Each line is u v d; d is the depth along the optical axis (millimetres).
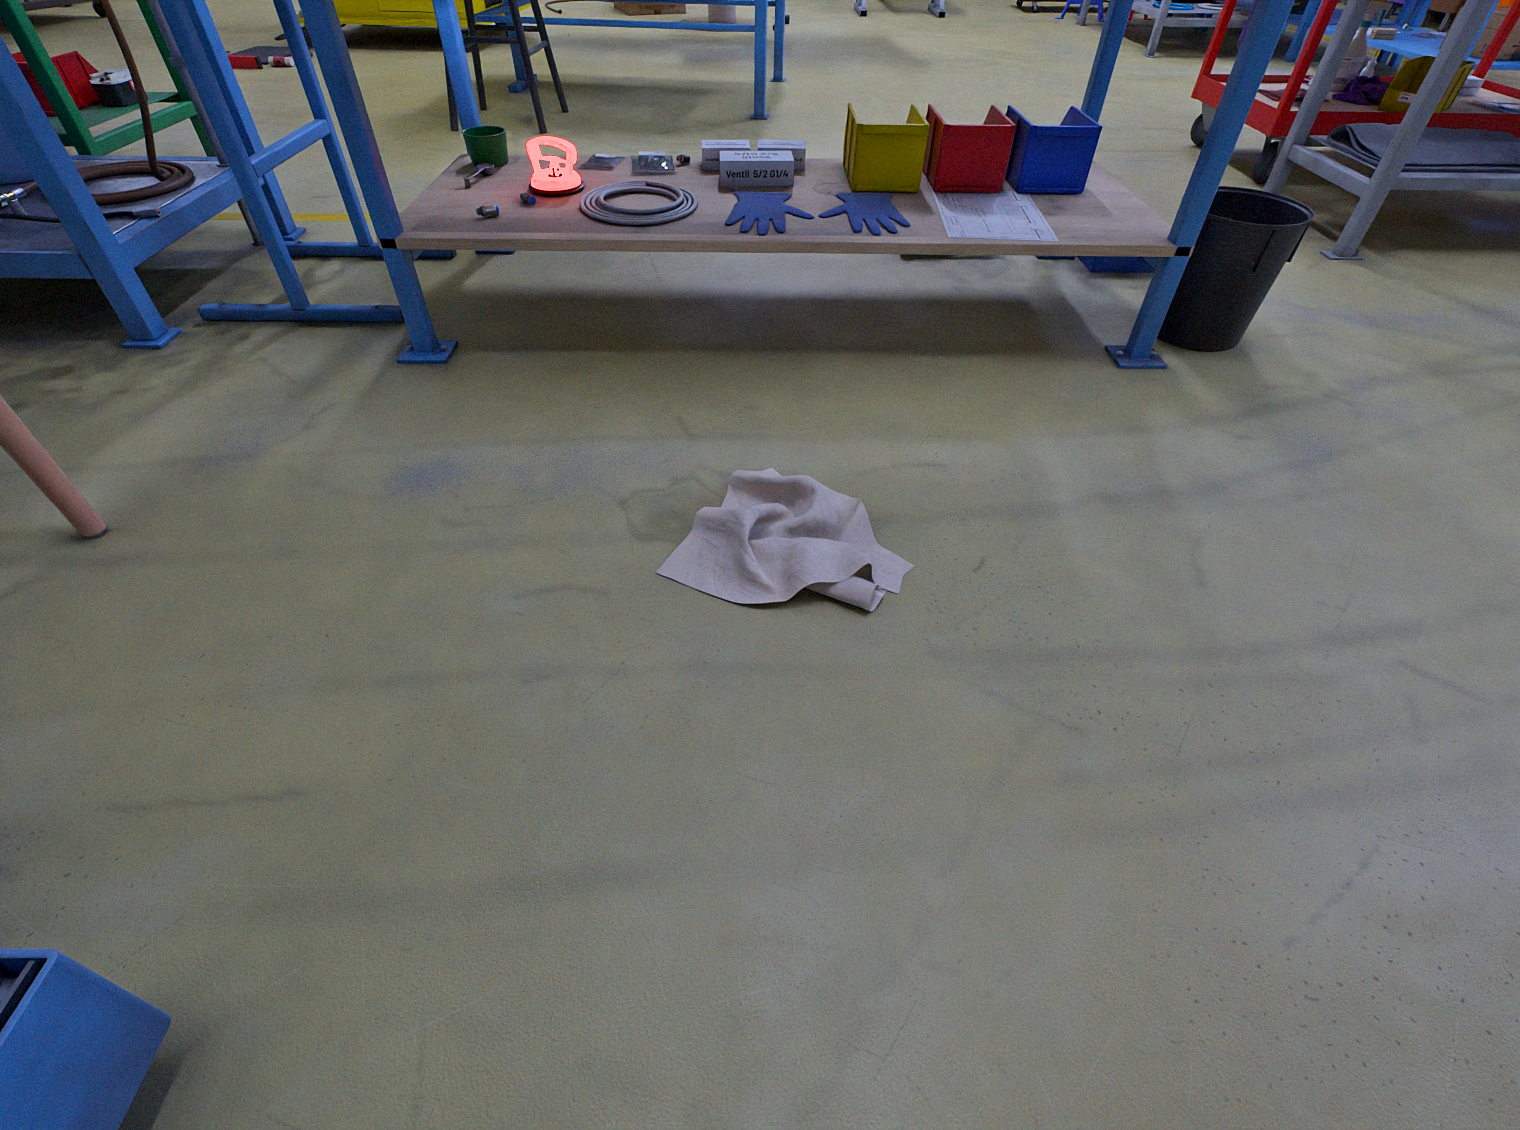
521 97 3271
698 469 1260
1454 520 1187
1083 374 1519
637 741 866
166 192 1686
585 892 737
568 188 1549
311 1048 637
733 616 1013
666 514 1171
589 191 1546
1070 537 1144
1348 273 1929
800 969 688
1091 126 1514
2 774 824
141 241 1517
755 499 1197
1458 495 1236
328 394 1422
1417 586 1074
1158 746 870
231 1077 621
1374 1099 621
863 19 5150
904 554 1110
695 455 1290
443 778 827
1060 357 1571
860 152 1545
